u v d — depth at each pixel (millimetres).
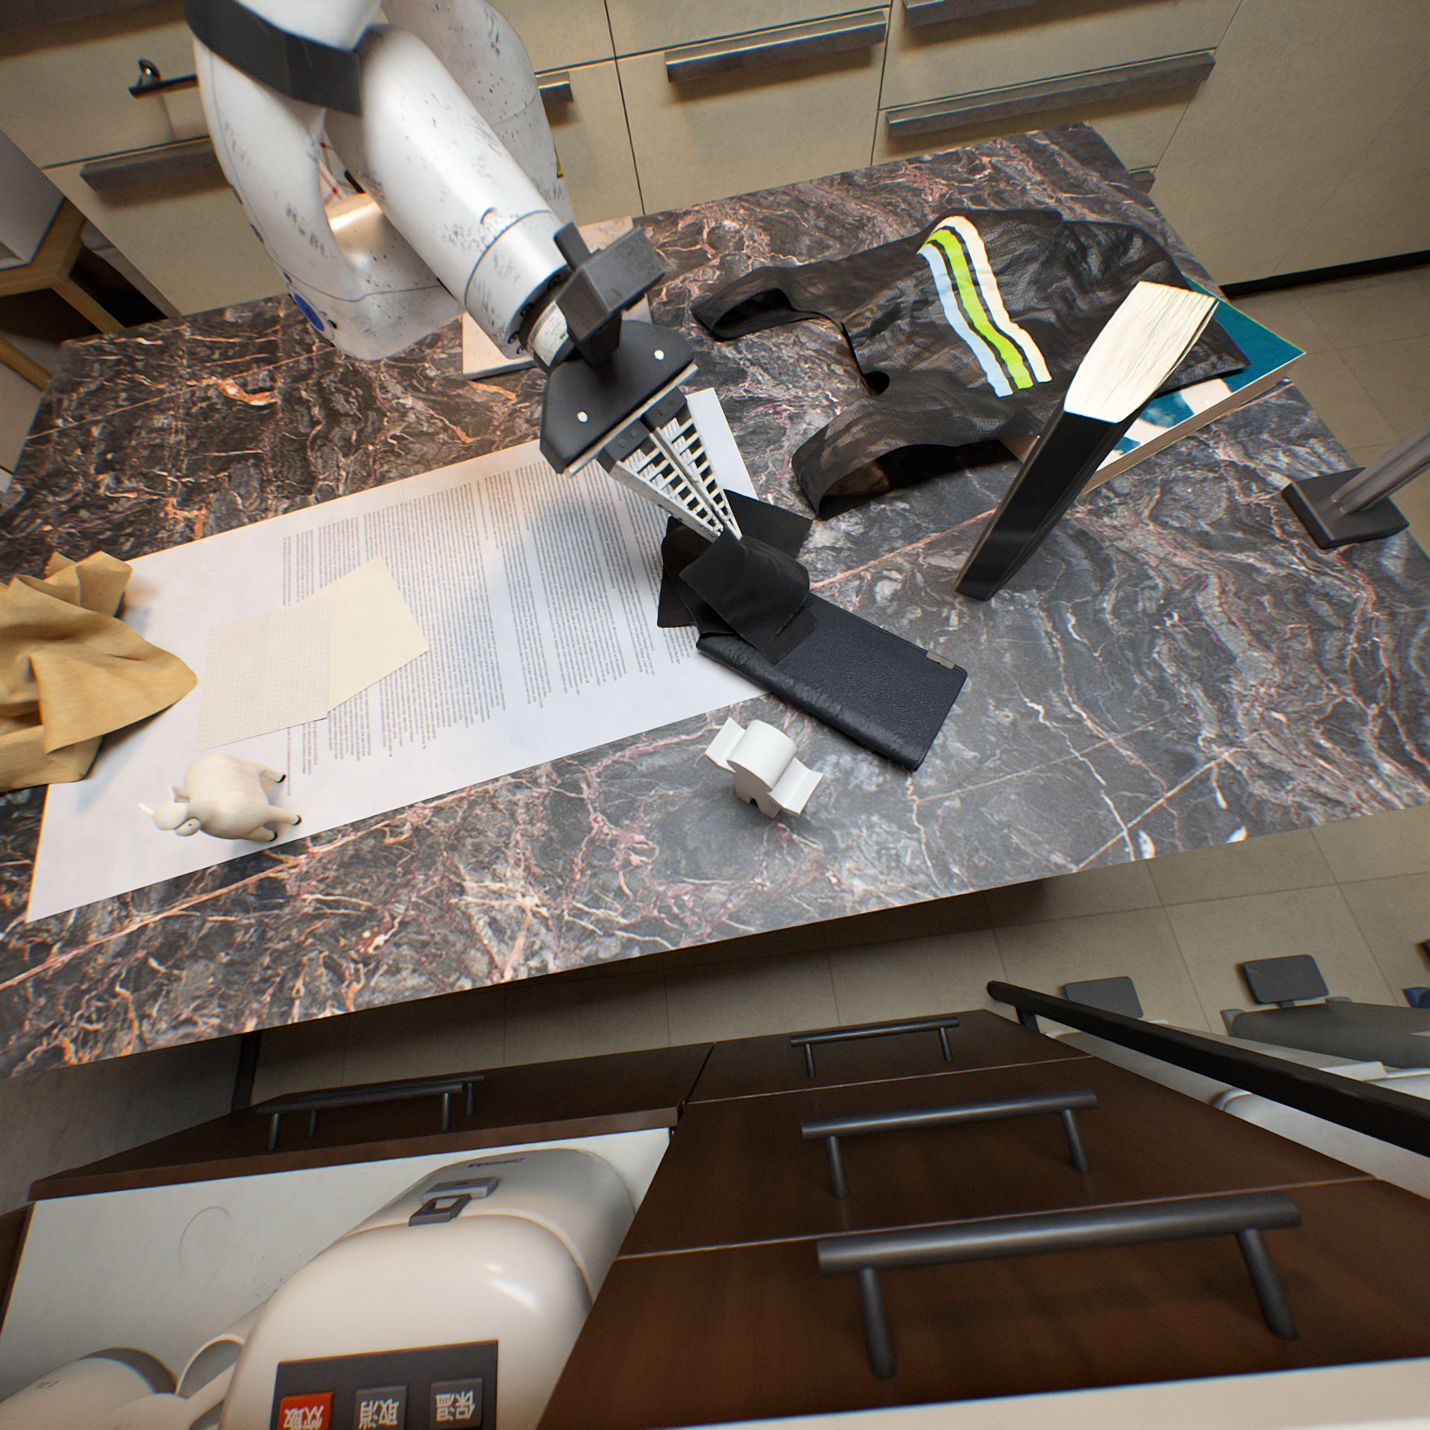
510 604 485
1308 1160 341
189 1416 452
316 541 530
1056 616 436
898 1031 654
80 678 445
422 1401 353
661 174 1046
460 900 399
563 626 472
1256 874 997
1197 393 463
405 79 273
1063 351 490
